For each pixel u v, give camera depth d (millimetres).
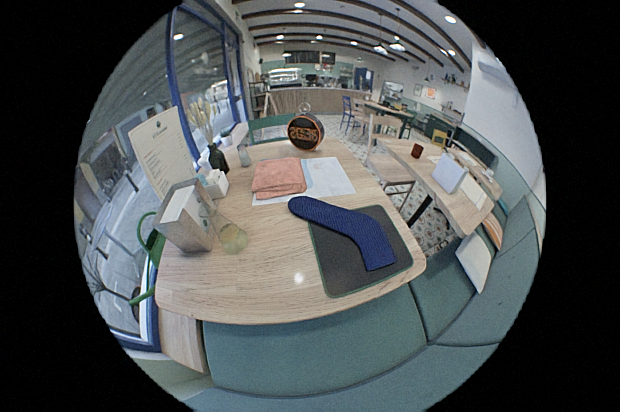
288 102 3460
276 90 3112
